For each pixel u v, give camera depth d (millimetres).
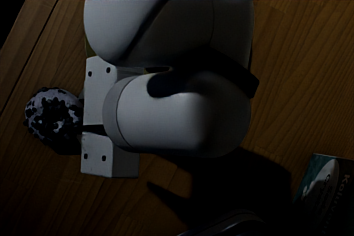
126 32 315
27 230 666
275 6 679
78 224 668
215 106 359
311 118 678
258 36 678
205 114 353
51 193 667
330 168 586
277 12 679
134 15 303
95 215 668
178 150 378
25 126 667
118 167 477
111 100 438
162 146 390
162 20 329
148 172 671
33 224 666
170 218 671
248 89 378
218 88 361
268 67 677
